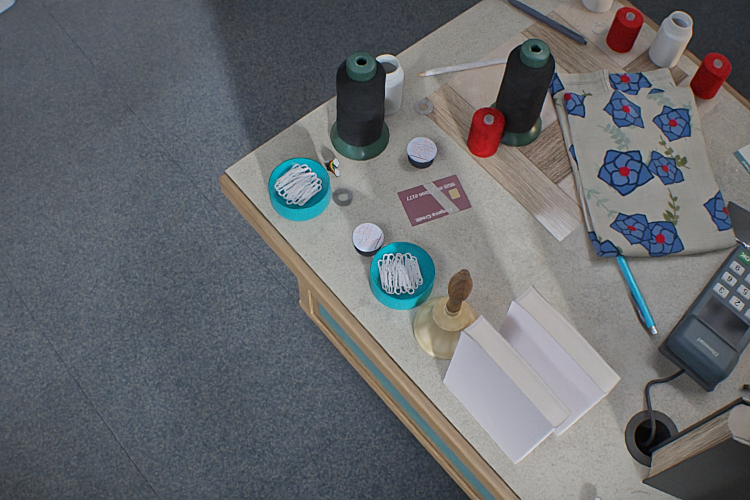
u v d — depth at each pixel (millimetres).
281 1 2141
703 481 776
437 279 978
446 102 1092
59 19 2117
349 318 955
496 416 832
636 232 985
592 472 876
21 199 1866
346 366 1697
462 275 807
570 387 782
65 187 1881
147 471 1592
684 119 1073
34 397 1654
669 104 1084
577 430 898
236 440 1625
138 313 1743
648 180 1018
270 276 1785
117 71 2034
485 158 1053
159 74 2029
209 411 1650
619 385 921
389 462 1609
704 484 783
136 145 1933
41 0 2151
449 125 1075
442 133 1071
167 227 1835
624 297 970
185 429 1633
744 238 1001
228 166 1908
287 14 2119
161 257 1802
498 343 745
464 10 2133
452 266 986
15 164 1909
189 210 1855
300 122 1076
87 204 1860
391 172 1043
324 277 978
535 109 1003
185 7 2131
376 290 945
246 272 1788
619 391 918
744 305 930
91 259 1798
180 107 1983
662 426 907
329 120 1078
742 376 925
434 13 2127
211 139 1941
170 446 1616
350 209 1019
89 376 1678
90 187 1881
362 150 1041
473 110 1087
